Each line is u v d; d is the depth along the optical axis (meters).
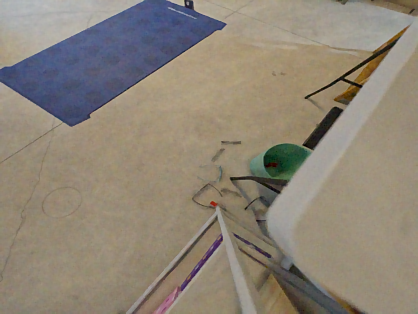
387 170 0.121
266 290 0.305
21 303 0.628
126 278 0.665
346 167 0.121
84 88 1.007
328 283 0.094
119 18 1.282
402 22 1.365
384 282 0.095
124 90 1.023
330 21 1.348
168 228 0.737
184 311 0.305
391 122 0.137
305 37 1.263
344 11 1.406
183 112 0.976
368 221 0.107
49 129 0.913
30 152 0.859
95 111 0.964
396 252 0.101
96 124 0.931
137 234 0.726
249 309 0.165
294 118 0.978
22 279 0.656
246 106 1.003
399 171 0.121
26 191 0.784
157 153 0.873
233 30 1.275
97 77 1.038
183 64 1.125
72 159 0.850
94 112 0.962
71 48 1.135
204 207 0.775
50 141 0.885
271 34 1.268
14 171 0.819
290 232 0.105
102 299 0.638
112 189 0.797
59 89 1.005
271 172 0.845
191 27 1.254
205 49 1.187
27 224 0.731
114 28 1.224
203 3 1.403
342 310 0.322
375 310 0.090
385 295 0.092
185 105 0.995
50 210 0.755
